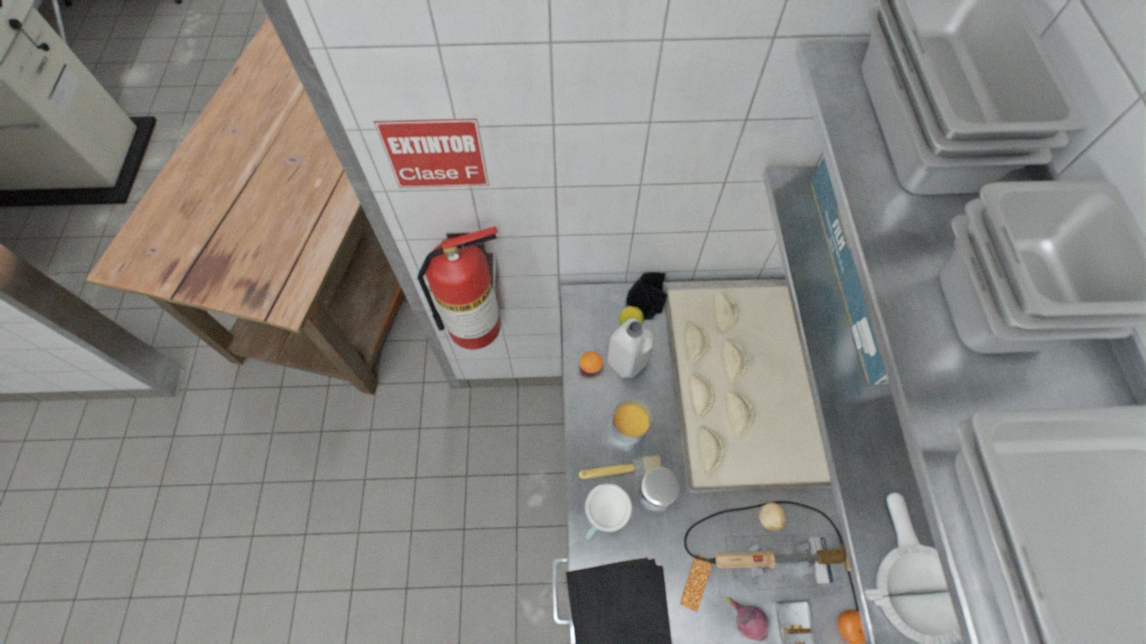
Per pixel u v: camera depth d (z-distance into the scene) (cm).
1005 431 68.5
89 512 238.0
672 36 109.9
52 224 300.0
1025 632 59.7
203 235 202.6
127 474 244.6
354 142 130.7
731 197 151.4
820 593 144.0
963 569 68.4
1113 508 68.1
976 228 73.4
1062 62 88.2
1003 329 70.7
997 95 89.7
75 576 227.6
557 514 237.2
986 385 78.3
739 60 115.0
